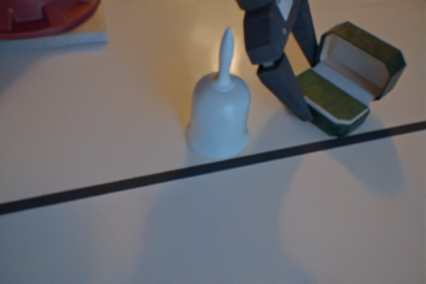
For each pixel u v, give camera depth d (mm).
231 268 333
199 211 369
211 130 386
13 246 336
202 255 340
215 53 534
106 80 485
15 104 449
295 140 435
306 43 470
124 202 371
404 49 564
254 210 373
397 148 435
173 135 431
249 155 417
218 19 591
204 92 369
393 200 389
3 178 382
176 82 490
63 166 395
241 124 390
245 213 370
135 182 386
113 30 557
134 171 395
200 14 598
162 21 579
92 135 424
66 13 530
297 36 467
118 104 458
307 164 413
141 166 400
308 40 466
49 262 328
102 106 455
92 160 402
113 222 356
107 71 497
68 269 325
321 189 393
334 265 340
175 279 325
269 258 341
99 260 332
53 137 420
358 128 453
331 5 637
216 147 404
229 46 332
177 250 342
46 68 494
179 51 533
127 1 611
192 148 420
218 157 411
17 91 464
